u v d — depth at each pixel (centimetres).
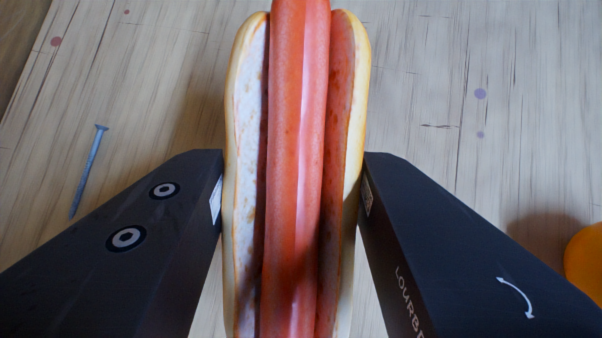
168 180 8.2
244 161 9.2
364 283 15.6
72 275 5.4
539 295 5.4
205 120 18.2
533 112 17.2
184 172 8.5
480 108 17.4
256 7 19.8
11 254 17.0
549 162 16.5
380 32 18.9
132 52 19.6
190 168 8.7
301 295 8.5
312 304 8.9
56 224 17.3
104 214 6.9
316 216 8.8
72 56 19.8
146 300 5.0
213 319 15.6
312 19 7.6
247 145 9.1
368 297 15.5
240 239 9.3
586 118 16.9
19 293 5.1
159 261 5.7
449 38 18.5
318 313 9.7
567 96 17.3
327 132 9.5
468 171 16.6
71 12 20.6
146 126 18.3
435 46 18.4
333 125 9.1
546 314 5.1
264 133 9.7
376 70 18.3
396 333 6.5
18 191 17.9
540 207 16.0
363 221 9.6
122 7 20.5
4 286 5.2
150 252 5.9
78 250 5.9
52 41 20.2
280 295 8.4
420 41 18.6
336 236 9.0
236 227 9.1
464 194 16.3
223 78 18.8
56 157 18.2
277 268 8.5
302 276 8.6
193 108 18.4
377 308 15.3
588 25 18.2
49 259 5.7
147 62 19.4
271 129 8.5
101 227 6.5
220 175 9.7
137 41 19.8
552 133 16.8
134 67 19.3
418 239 6.5
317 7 7.6
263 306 8.8
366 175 9.3
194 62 19.2
